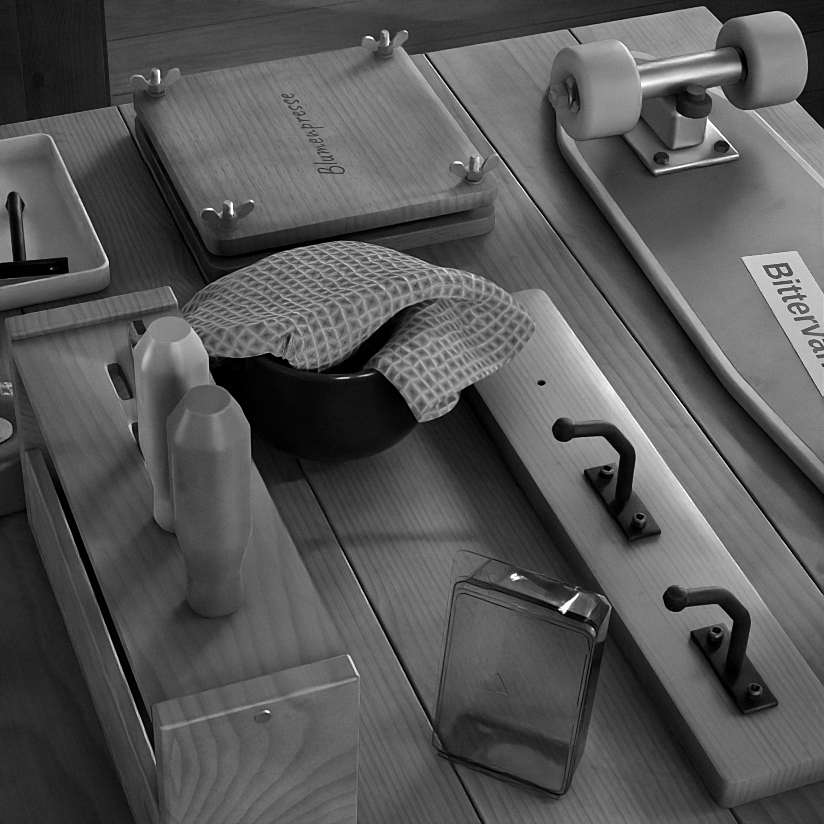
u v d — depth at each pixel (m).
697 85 1.284
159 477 0.848
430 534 1.058
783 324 1.182
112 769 0.935
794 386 1.141
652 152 1.305
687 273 1.217
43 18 2.482
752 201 1.276
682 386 1.155
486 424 1.116
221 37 2.913
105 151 1.315
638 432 1.096
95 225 1.254
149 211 1.267
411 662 0.991
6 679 0.974
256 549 0.865
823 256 1.234
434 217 1.251
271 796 0.833
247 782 0.822
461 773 0.940
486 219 1.253
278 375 1.042
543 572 1.040
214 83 1.320
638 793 0.935
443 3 3.006
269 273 1.083
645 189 1.282
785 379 1.145
